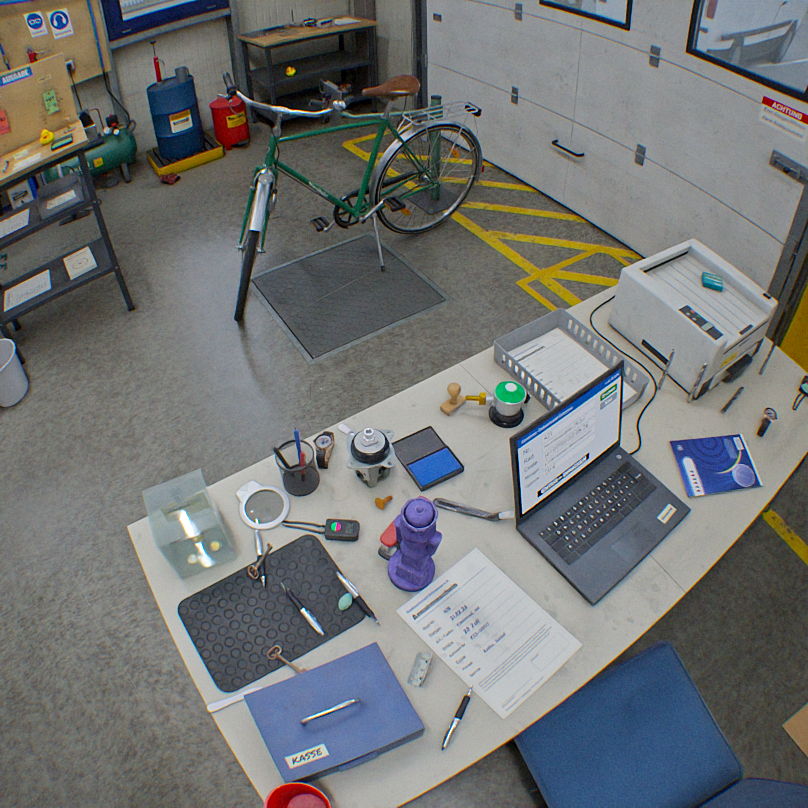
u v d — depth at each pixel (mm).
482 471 1273
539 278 2997
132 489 2152
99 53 3452
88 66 3508
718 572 1814
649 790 972
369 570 1119
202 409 2435
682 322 1327
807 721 1381
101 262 2743
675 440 1298
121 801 1312
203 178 3970
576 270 3045
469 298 2890
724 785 968
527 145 3528
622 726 1102
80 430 2364
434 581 1097
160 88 3744
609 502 1181
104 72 3586
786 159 2001
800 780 1285
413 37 3871
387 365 2583
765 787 854
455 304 2860
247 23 4168
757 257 2408
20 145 2288
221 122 4119
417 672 971
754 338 1398
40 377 2606
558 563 1093
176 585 1092
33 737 1422
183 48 4016
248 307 2895
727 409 1364
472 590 1080
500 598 1065
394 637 1020
